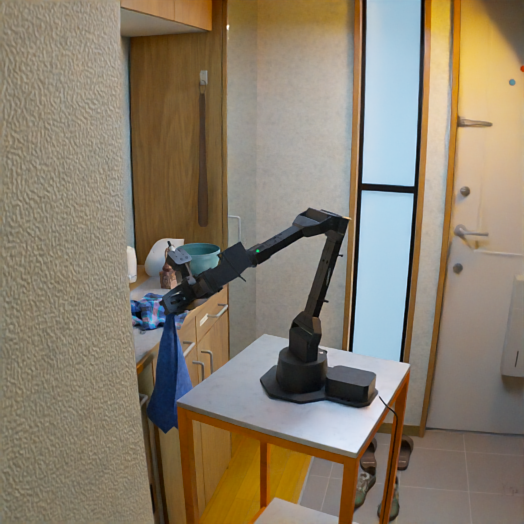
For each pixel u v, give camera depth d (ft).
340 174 7.713
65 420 1.761
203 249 6.804
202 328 6.149
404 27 7.230
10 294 1.458
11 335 1.470
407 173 7.797
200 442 6.326
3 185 1.391
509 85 7.036
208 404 4.441
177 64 6.310
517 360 7.824
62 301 1.719
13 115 1.396
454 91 6.993
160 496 5.372
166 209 6.855
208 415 4.359
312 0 7.118
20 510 1.509
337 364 5.134
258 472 7.717
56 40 1.535
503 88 7.068
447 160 7.309
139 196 6.893
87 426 1.904
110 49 1.847
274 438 4.122
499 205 7.526
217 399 4.519
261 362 5.167
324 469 7.786
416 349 8.159
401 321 8.427
